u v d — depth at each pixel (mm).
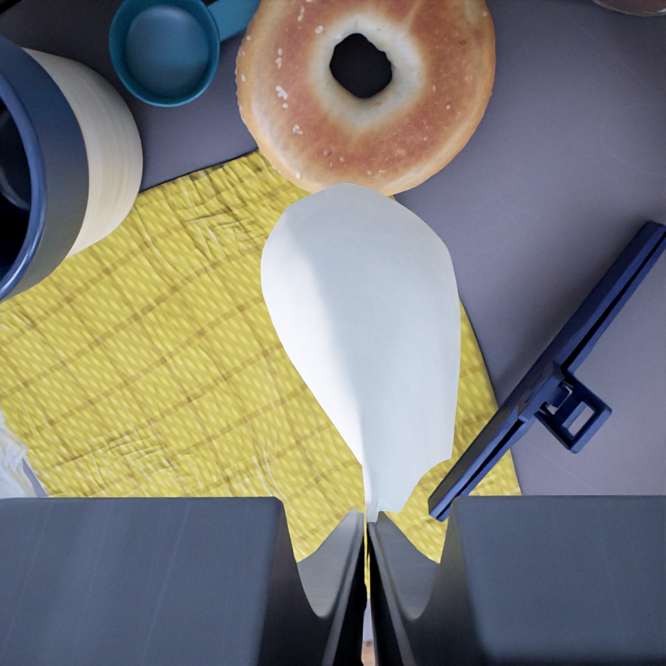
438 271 235
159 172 325
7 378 369
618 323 332
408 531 382
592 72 295
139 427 373
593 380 343
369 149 287
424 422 190
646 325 331
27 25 308
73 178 232
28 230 217
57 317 354
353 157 289
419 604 91
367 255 212
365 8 265
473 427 356
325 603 92
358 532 136
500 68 298
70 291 349
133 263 341
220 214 328
